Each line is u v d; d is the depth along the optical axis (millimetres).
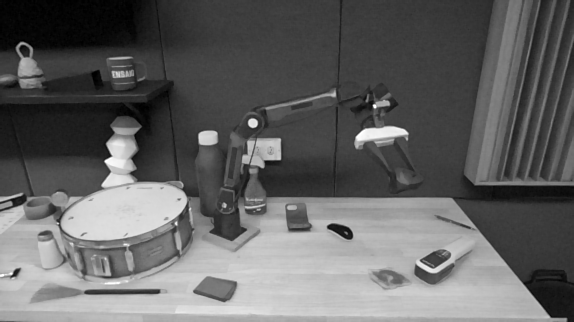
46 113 1397
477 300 940
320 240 1199
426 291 973
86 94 1113
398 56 1275
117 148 1312
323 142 1398
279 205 1422
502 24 1146
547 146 1320
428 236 1210
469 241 1080
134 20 1259
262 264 1090
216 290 973
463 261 1086
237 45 1282
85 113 1392
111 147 1315
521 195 1447
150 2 1242
